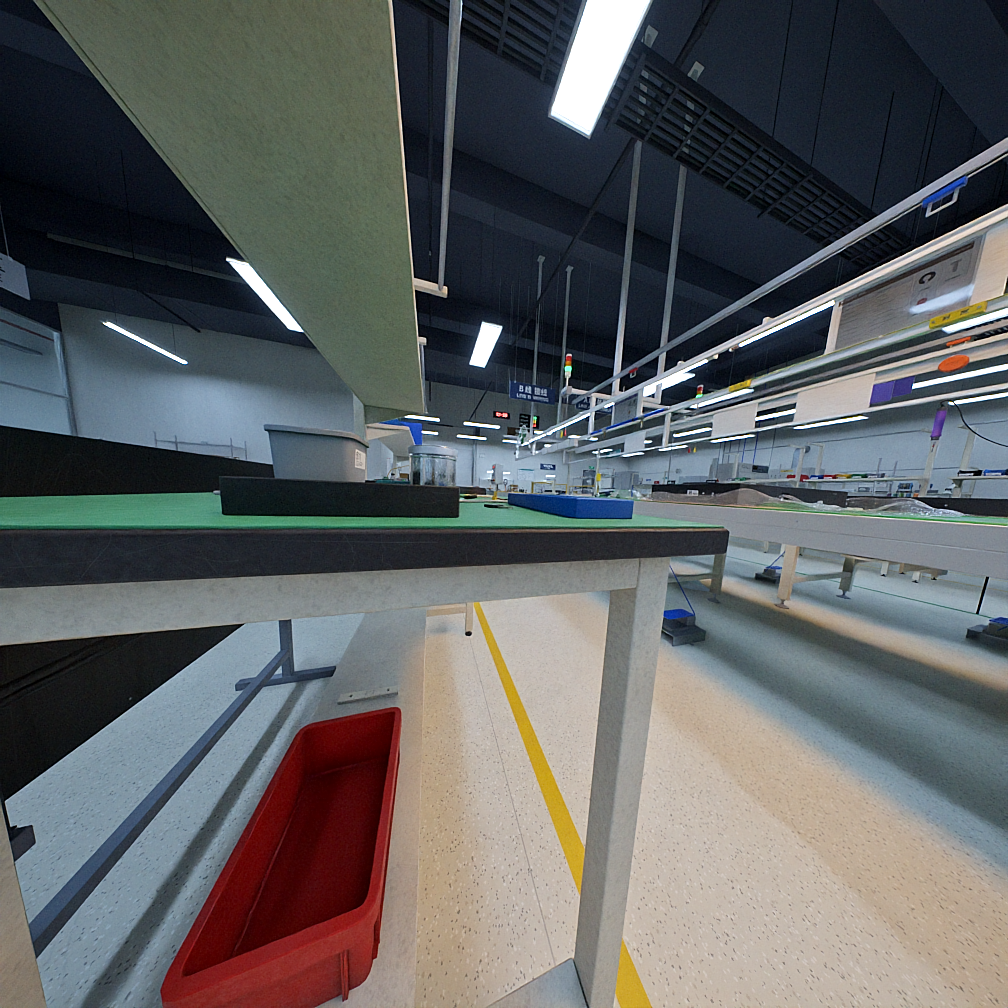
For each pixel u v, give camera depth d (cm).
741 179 215.9
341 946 28.4
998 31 208.6
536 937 45.6
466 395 1116.5
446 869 53.2
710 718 92.9
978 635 164.7
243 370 540.1
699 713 94.9
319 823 45.3
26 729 30.7
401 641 100.1
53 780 65.4
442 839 57.7
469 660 118.4
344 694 72.3
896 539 71.1
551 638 139.3
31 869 50.7
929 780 75.0
